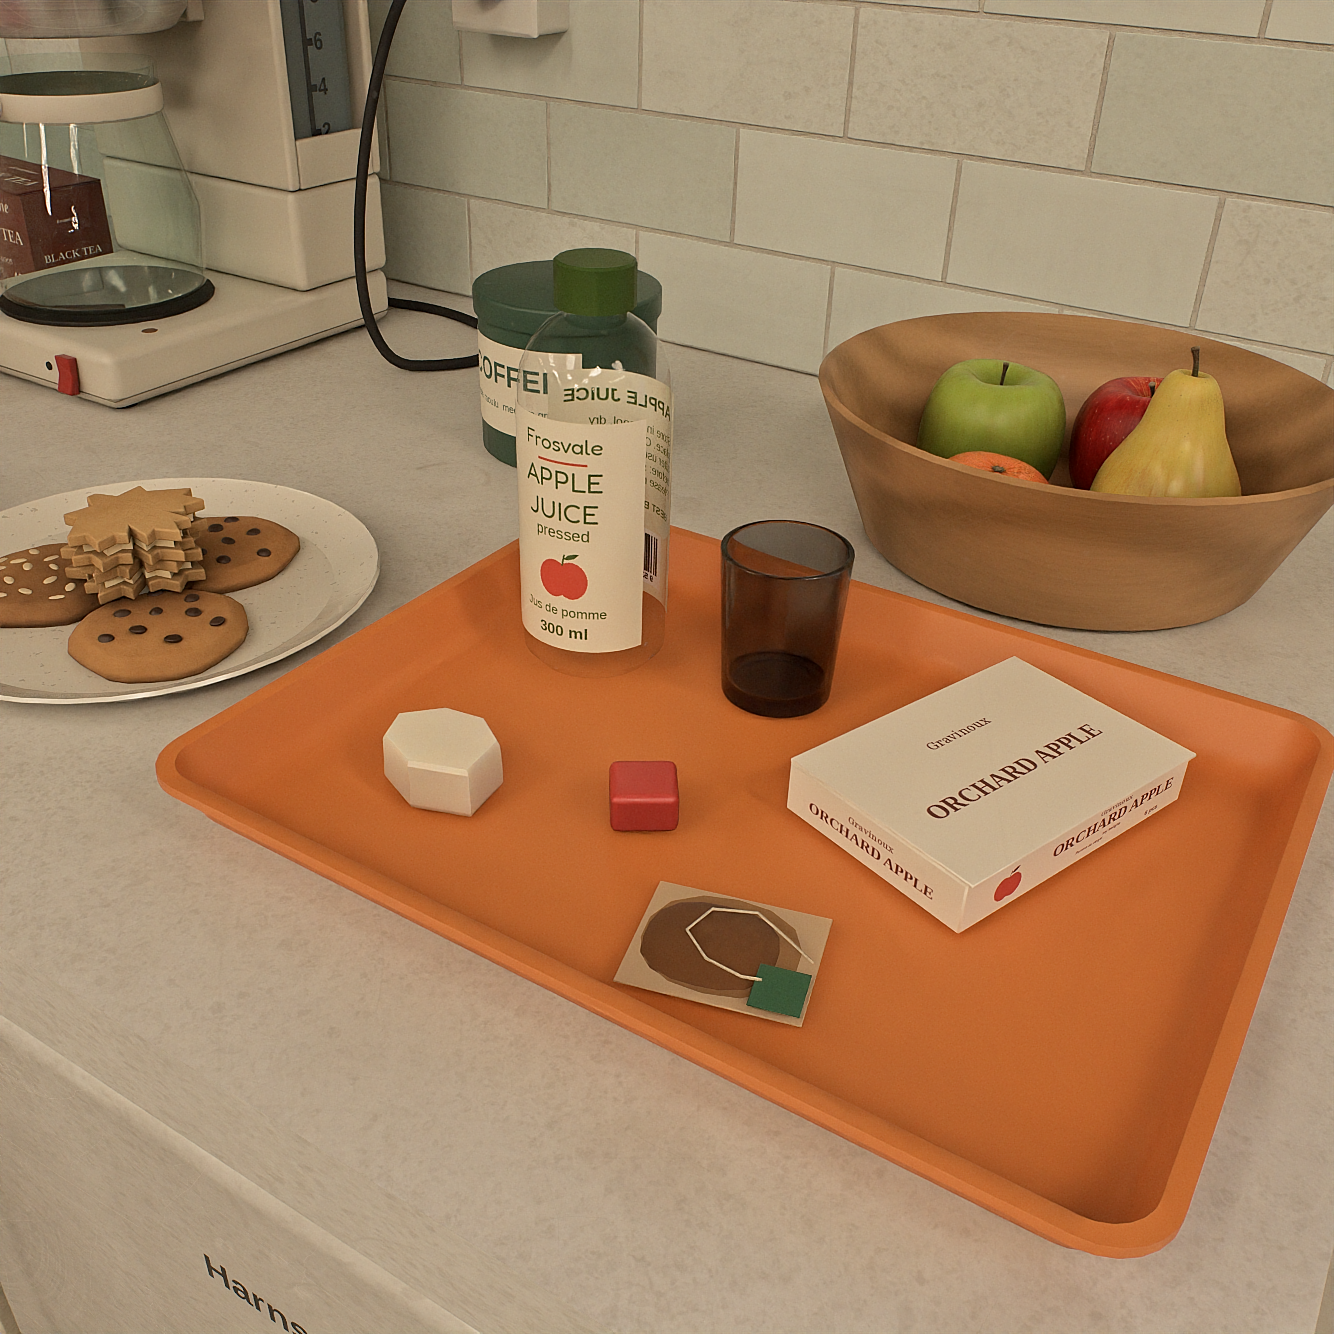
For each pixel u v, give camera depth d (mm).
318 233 867
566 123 900
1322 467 628
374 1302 412
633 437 488
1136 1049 386
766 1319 312
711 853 456
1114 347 738
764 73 811
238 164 852
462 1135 354
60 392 816
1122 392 665
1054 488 535
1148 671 524
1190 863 460
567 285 472
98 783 480
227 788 473
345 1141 351
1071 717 492
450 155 964
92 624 548
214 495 666
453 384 850
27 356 800
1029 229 767
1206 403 580
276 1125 357
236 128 839
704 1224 333
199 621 552
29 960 404
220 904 428
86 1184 510
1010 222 771
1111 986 407
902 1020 393
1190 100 694
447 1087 368
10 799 471
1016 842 427
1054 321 743
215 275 904
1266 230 701
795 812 471
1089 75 714
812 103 803
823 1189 343
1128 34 695
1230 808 487
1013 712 493
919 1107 365
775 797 484
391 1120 358
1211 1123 334
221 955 408
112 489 660
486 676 548
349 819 465
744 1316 313
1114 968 414
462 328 950
